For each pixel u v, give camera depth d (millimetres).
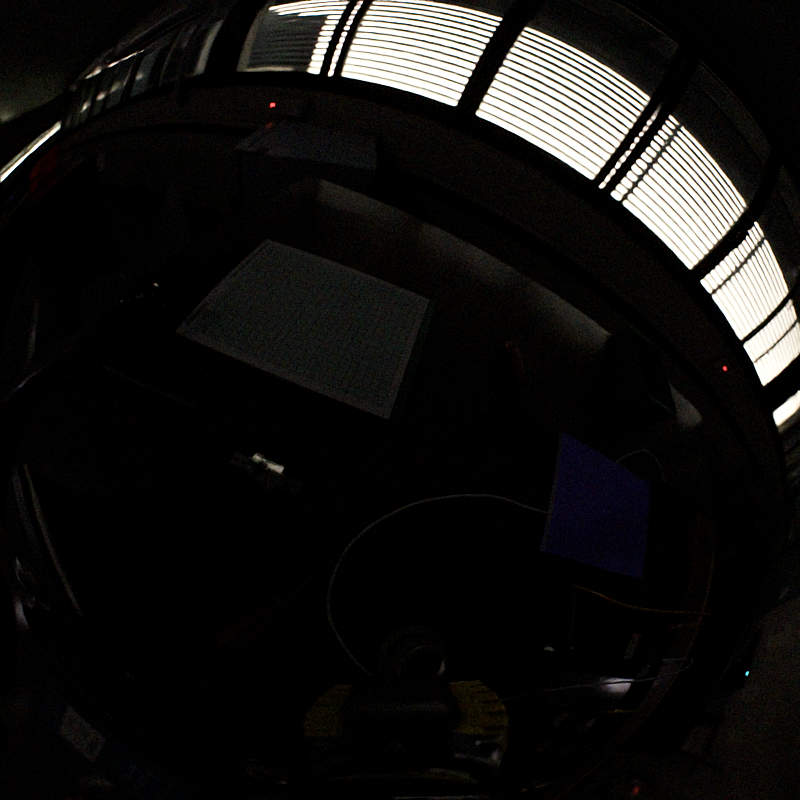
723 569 1095
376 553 241
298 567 216
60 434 178
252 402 275
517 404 377
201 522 207
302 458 265
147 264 581
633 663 163
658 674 169
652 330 1138
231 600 183
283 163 651
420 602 228
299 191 488
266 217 421
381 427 305
